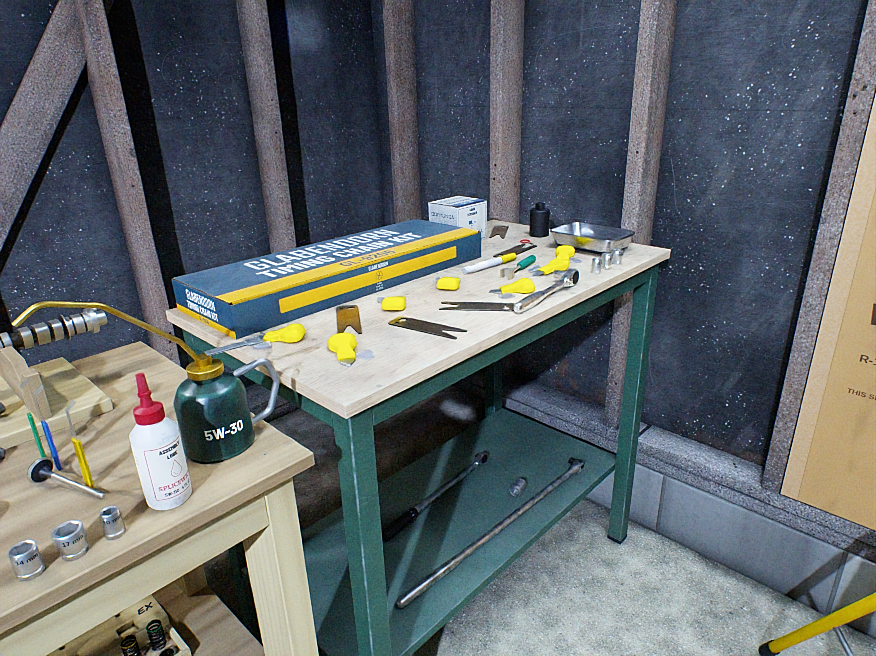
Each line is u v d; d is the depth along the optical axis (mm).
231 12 1586
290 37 1725
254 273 1027
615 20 1385
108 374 902
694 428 1556
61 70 1330
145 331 1635
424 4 1750
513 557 1251
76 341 1513
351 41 1874
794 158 1219
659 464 1564
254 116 1689
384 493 1443
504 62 1530
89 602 568
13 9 1262
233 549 1218
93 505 620
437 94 1816
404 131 1875
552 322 1051
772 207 1275
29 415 672
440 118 1833
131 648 940
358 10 1866
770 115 1226
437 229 1290
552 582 1484
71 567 540
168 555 617
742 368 1423
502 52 1516
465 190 1854
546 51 1527
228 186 1701
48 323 853
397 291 1098
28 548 535
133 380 881
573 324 1723
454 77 1752
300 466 689
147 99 1494
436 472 1515
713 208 1358
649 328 1374
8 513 611
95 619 576
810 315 1206
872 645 1300
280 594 752
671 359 1544
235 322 901
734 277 1374
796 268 1279
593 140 1511
